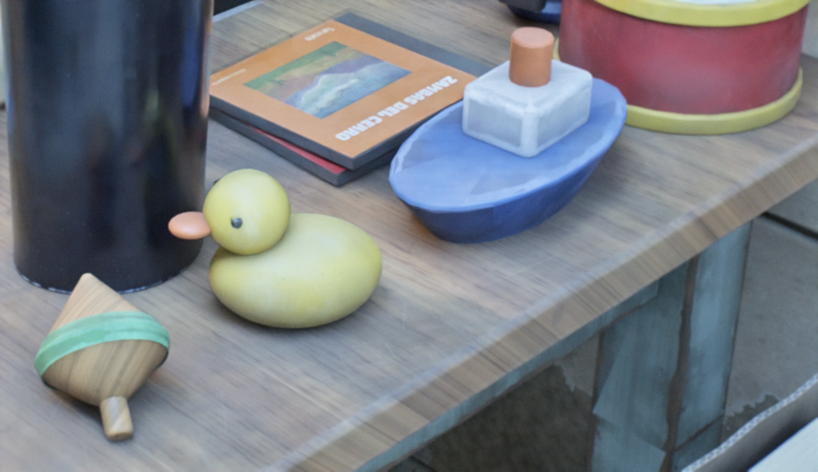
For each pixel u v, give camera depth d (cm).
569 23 111.6
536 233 98.9
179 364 88.3
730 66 106.9
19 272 94.7
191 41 89.4
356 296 89.7
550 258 96.8
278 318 89.1
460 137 100.3
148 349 83.3
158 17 87.3
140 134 89.6
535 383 153.3
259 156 105.8
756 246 132.8
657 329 119.9
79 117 88.7
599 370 124.7
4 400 85.8
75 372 82.7
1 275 94.8
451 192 95.2
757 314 134.6
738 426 139.1
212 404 85.7
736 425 139.2
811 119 110.3
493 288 94.3
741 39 106.2
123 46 87.2
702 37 105.9
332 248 89.3
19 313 91.9
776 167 105.8
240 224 87.0
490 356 90.9
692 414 122.9
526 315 92.3
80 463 81.9
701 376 121.9
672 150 106.9
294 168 104.6
